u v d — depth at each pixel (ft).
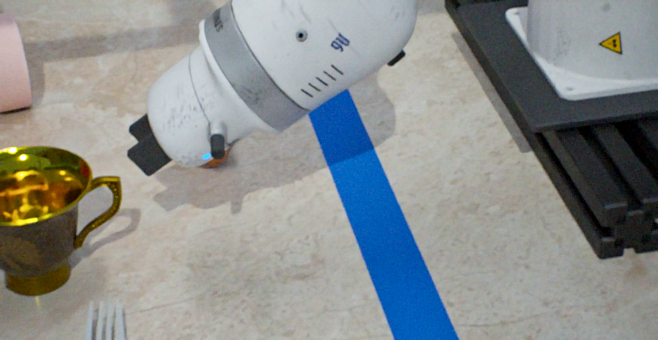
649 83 3.096
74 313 2.765
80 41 3.723
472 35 3.565
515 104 3.275
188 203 3.071
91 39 3.730
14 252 2.719
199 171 3.176
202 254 2.912
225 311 2.753
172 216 3.031
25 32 3.777
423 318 2.713
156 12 3.849
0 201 2.848
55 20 3.830
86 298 2.803
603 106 3.053
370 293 2.785
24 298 2.810
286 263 2.877
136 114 3.396
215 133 2.543
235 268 2.868
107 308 2.774
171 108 2.601
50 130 3.348
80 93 3.491
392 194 3.071
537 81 3.153
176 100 2.601
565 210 2.998
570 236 2.920
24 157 2.855
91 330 2.666
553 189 3.066
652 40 3.049
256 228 2.983
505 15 3.427
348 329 2.694
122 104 3.439
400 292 2.783
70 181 2.824
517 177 3.110
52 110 3.426
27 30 3.787
